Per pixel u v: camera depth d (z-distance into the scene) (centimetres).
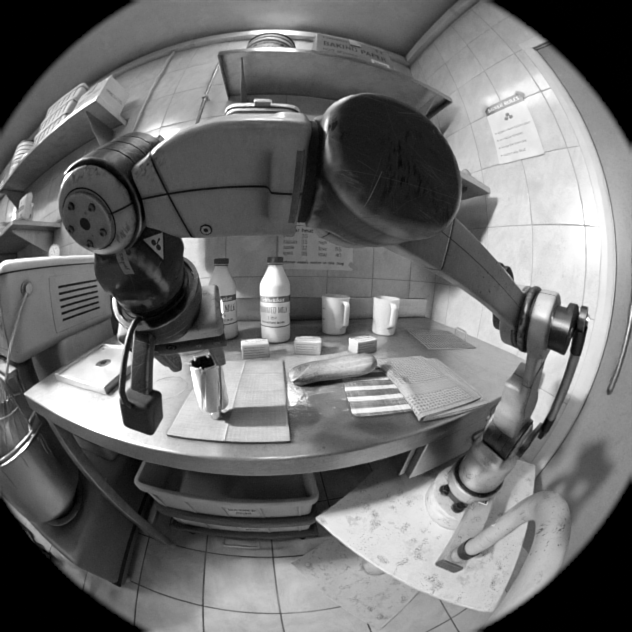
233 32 32.1
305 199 5.3
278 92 56.3
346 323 61.1
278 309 54.2
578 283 22.4
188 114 52.9
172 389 30.4
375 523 22.1
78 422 14.5
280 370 40.7
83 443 38.4
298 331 67.6
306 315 81.8
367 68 38.5
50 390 16.2
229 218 5.7
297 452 21.0
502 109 25.9
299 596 23.6
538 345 9.6
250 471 19.8
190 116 53.6
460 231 8.6
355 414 27.9
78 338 41.2
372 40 43.9
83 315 43.8
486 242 57.7
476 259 9.3
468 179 43.4
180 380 33.7
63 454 20.2
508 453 14.4
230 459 18.9
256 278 77.4
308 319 82.3
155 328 8.4
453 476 21.5
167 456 17.6
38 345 21.5
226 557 38.1
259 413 27.3
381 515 23.6
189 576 21.9
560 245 27.0
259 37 27.3
